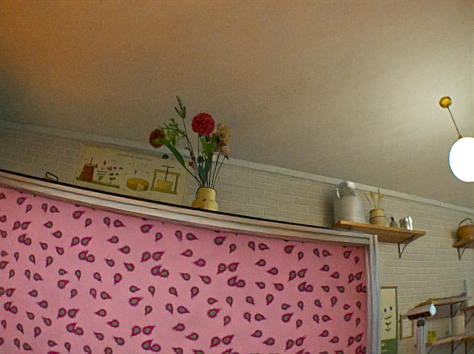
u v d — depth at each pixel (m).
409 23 1.167
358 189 2.550
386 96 1.643
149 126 2.097
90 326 0.721
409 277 2.265
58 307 0.718
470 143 1.266
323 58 1.476
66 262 0.790
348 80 1.586
